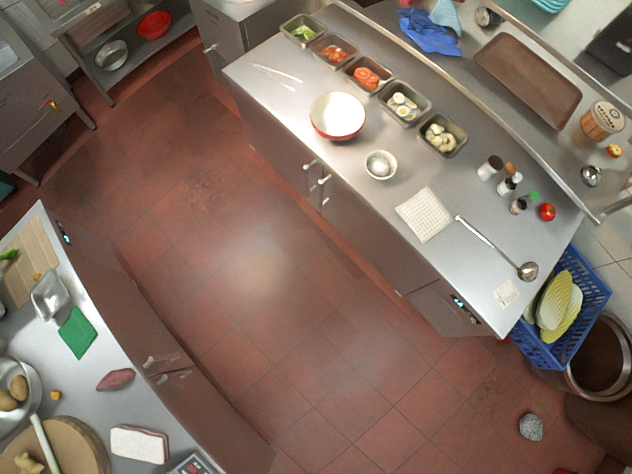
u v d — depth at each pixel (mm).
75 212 2051
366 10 1223
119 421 982
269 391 1758
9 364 1007
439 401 1724
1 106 1506
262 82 1332
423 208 1172
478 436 1653
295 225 2005
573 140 1060
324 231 1994
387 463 1633
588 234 1269
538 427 1559
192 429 1069
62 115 1868
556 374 1371
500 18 1162
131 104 2278
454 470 1602
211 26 1591
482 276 1111
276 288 1910
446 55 1145
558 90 1120
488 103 1094
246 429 1497
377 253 1579
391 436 1678
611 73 731
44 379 1012
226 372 1786
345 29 1417
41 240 1161
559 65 1165
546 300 1264
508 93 1110
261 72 1348
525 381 1729
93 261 1445
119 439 905
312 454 1658
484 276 1111
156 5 2363
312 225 2004
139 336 1322
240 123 2198
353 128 1234
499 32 1207
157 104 2265
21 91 1532
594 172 971
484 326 1170
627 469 1477
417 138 1238
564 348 1253
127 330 1258
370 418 1711
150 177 2105
